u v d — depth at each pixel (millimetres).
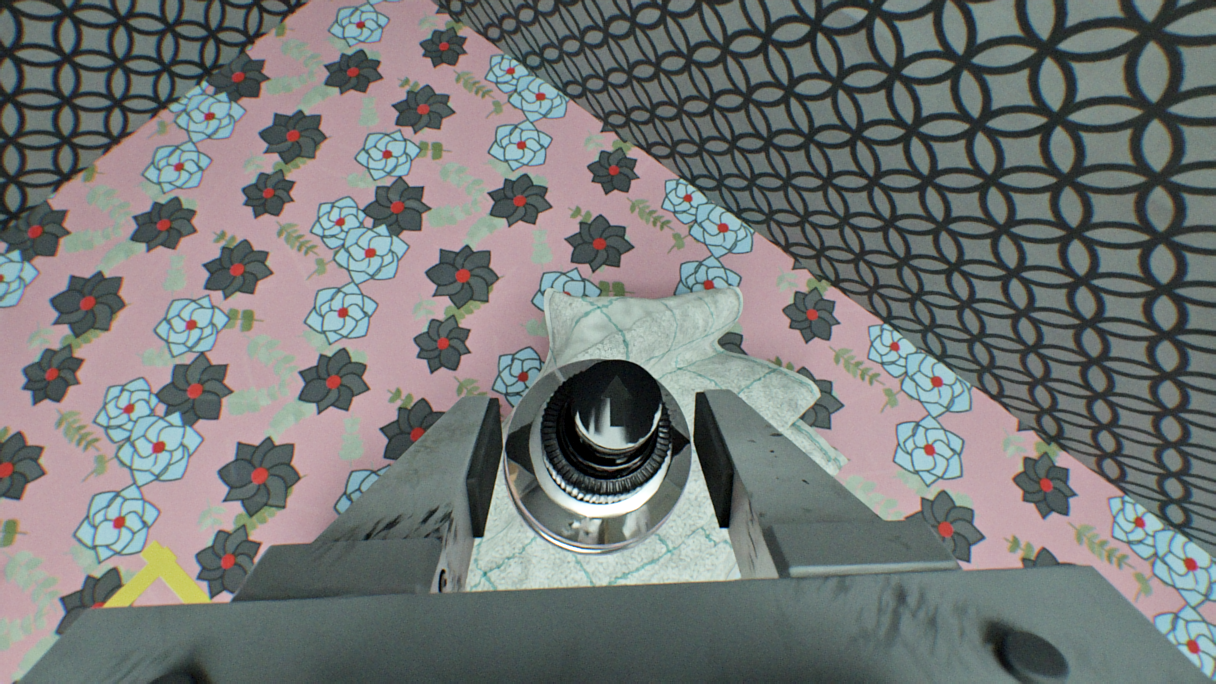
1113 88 273
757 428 125
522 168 576
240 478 479
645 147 576
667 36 441
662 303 376
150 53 548
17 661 435
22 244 541
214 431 491
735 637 65
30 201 547
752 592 71
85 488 474
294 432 491
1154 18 245
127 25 520
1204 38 239
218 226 550
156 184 563
